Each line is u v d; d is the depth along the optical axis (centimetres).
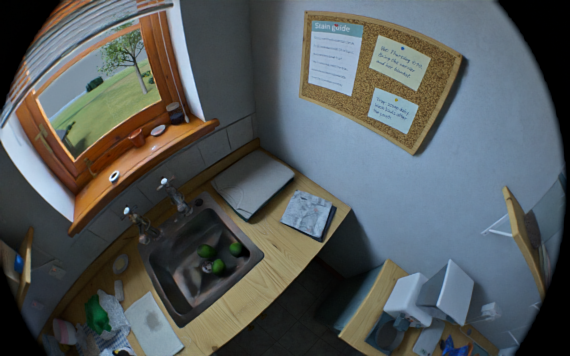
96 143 38.6
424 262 49.9
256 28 43.1
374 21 20.8
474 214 26.1
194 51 38.1
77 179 34.9
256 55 52.7
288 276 51.6
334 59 34.6
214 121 59.5
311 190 73.9
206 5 28.1
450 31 10.5
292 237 60.5
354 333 47.0
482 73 10.3
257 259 55.0
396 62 24.4
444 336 33.7
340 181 64.8
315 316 99.3
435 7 8.9
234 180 72.9
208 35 37.1
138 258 50.7
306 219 64.2
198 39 35.9
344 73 35.6
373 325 48.0
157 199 59.8
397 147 39.0
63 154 26.2
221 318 41.8
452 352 24.3
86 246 35.5
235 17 37.6
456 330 32.5
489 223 21.7
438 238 40.4
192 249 70.9
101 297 34.1
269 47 46.5
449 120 23.4
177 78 51.5
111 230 45.4
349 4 21.6
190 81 47.4
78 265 32.7
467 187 26.0
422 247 48.0
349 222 75.6
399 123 33.3
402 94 28.4
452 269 30.3
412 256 54.2
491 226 21.0
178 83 53.3
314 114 54.1
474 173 22.9
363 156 49.9
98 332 22.9
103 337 22.3
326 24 28.4
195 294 58.0
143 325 34.3
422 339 36.6
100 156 42.3
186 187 68.5
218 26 36.7
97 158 41.7
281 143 78.1
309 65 40.9
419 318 35.0
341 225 81.9
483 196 22.1
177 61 45.1
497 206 18.4
